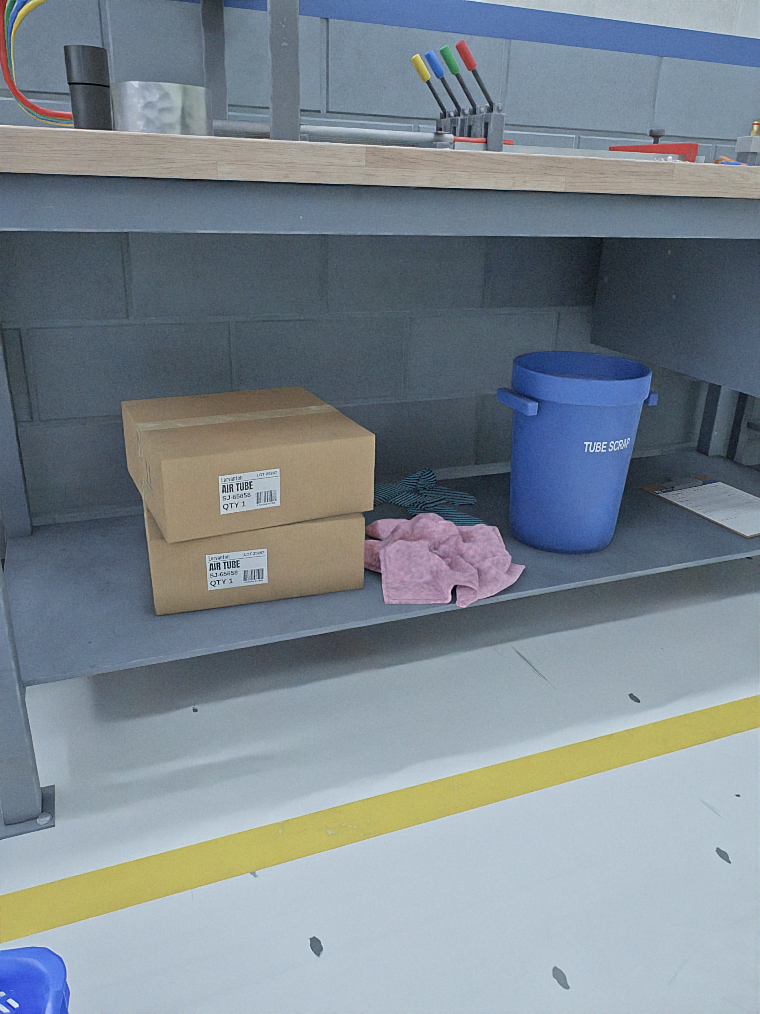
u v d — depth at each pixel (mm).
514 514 1595
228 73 1472
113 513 1700
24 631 1225
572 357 1631
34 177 843
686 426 2232
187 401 1469
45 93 1379
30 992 716
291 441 1266
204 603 1299
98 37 1376
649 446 2211
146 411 1398
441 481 1907
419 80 1607
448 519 1678
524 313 1902
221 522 1243
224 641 1218
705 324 1522
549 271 1883
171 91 831
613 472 1487
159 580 1258
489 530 1510
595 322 1841
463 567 1419
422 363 1846
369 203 988
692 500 1837
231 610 1306
